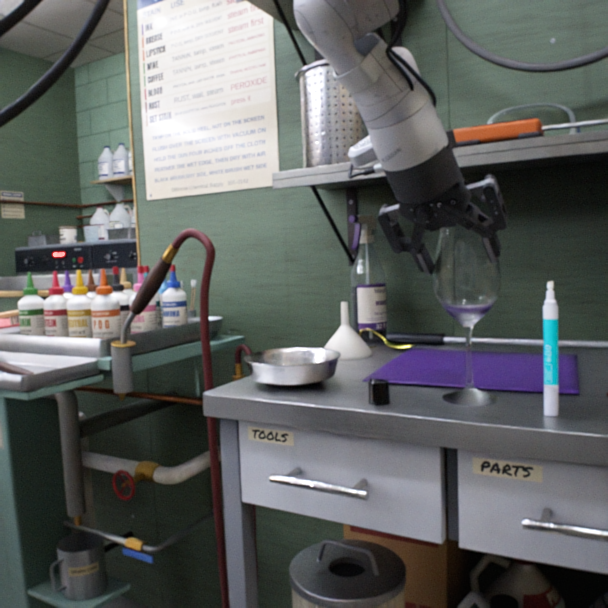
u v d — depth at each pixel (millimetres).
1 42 4249
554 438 590
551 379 638
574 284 1114
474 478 654
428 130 577
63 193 4886
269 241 1454
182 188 1576
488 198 619
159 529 1736
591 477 592
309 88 1145
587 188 1088
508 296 1177
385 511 713
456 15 1180
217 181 1515
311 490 717
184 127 1555
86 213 5036
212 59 1490
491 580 1243
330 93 1120
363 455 722
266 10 1247
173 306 1287
